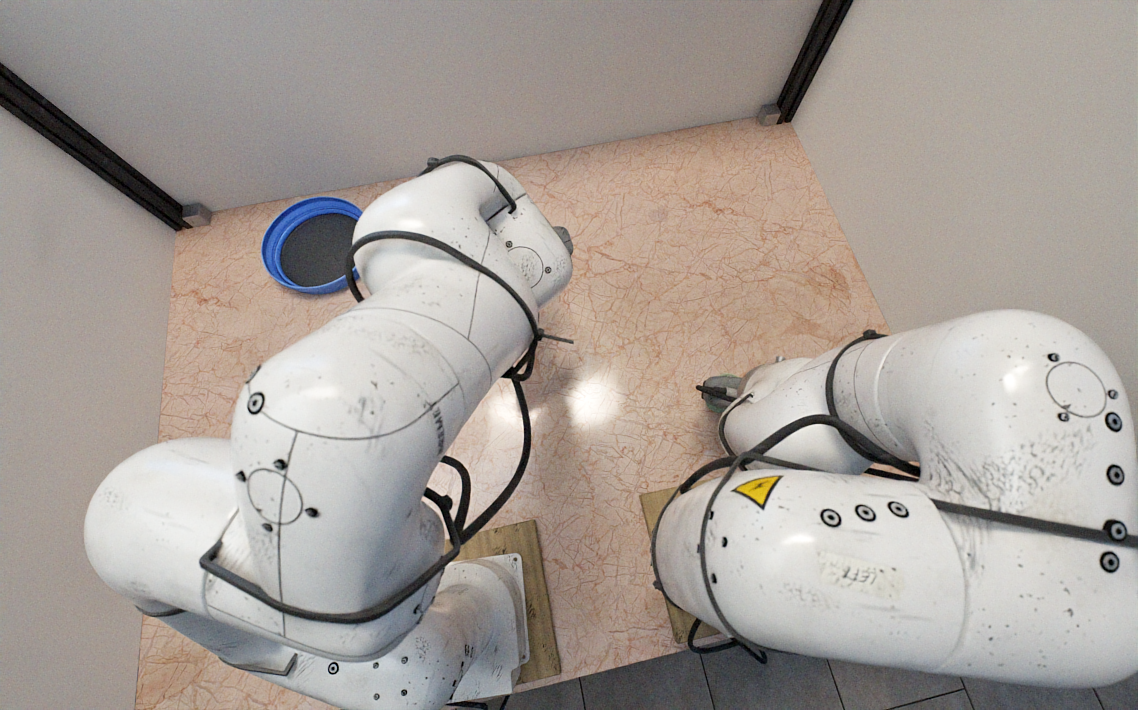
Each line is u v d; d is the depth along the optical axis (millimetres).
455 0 600
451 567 553
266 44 600
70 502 560
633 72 755
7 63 558
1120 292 446
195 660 602
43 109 595
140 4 533
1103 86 427
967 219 583
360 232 254
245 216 829
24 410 532
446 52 660
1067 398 186
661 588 340
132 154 700
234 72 623
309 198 801
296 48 612
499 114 774
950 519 190
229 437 698
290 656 342
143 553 204
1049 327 200
